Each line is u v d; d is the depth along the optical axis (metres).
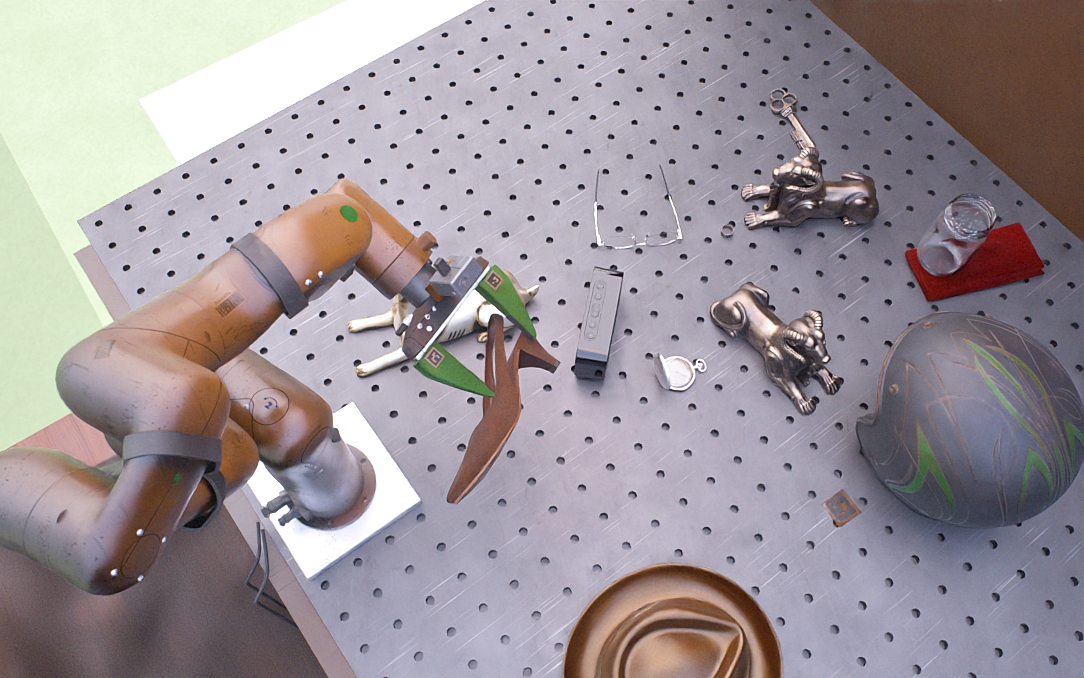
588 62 1.648
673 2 1.712
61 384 0.767
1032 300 1.456
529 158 1.557
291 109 1.593
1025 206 1.531
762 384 1.387
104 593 0.737
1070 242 1.503
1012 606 1.254
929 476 1.155
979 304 1.451
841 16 1.984
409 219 1.502
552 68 1.641
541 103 1.607
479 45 1.661
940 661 1.222
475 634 1.227
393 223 1.043
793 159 1.415
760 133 1.587
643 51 1.661
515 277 1.459
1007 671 1.218
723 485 1.320
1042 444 1.102
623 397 1.375
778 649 1.206
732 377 1.392
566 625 1.234
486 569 1.264
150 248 1.471
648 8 1.705
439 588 1.252
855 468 1.334
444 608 1.241
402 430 1.348
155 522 0.747
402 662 1.211
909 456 1.168
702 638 1.138
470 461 1.032
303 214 0.906
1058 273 1.477
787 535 1.290
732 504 1.308
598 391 1.379
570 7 1.703
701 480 1.322
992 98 1.752
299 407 1.014
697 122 1.595
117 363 0.755
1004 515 1.148
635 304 1.442
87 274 1.453
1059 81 1.607
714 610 1.166
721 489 1.317
